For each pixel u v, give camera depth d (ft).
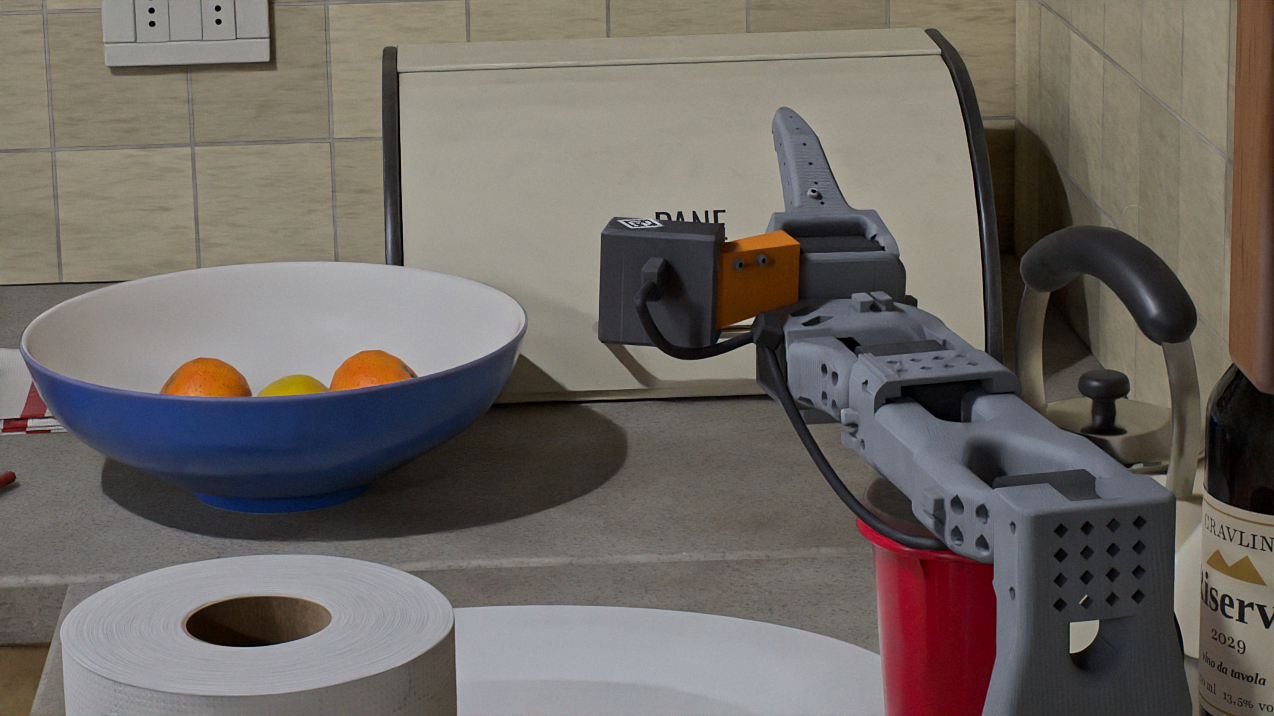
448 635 2.876
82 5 7.306
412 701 2.817
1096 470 3.202
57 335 6.004
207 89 7.360
